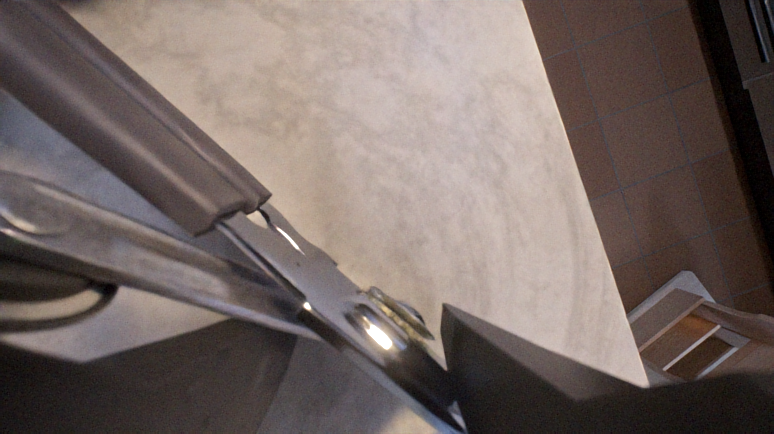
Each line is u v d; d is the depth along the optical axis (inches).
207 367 2.00
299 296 2.60
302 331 2.78
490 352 2.54
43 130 5.20
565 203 5.45
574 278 5.53
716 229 41.90
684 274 41.45
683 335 39.74
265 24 5.17
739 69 36.65
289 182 5.33
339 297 3.23
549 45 40.03
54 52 2.19
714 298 42.47
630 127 40.86
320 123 5.28
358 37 5.21
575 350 5.61
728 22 36.06
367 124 5.30
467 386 2.91
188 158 2.55
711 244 42.01
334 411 5.59
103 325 5.42
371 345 2.80
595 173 41.13
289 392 5.55
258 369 2.67
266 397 2.86
